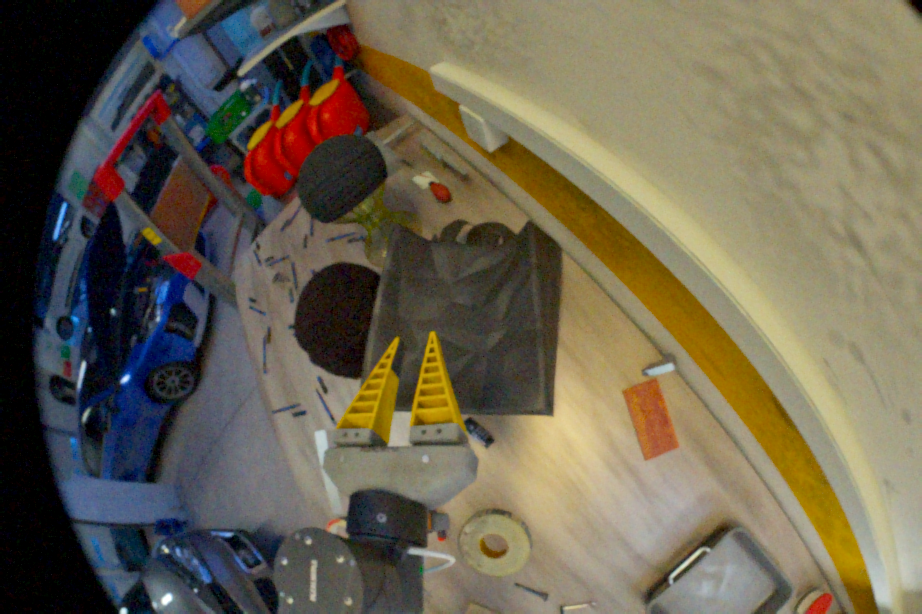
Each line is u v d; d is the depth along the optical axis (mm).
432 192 744
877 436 188
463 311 521
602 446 580
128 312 1140
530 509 558
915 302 106
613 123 298
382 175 512
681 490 540
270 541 1306
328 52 816
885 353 154
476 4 260
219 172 650
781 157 164
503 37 295
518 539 510
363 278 587
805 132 130
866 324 167
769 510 497
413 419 229
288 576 87
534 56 293
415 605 137
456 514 563
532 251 490
